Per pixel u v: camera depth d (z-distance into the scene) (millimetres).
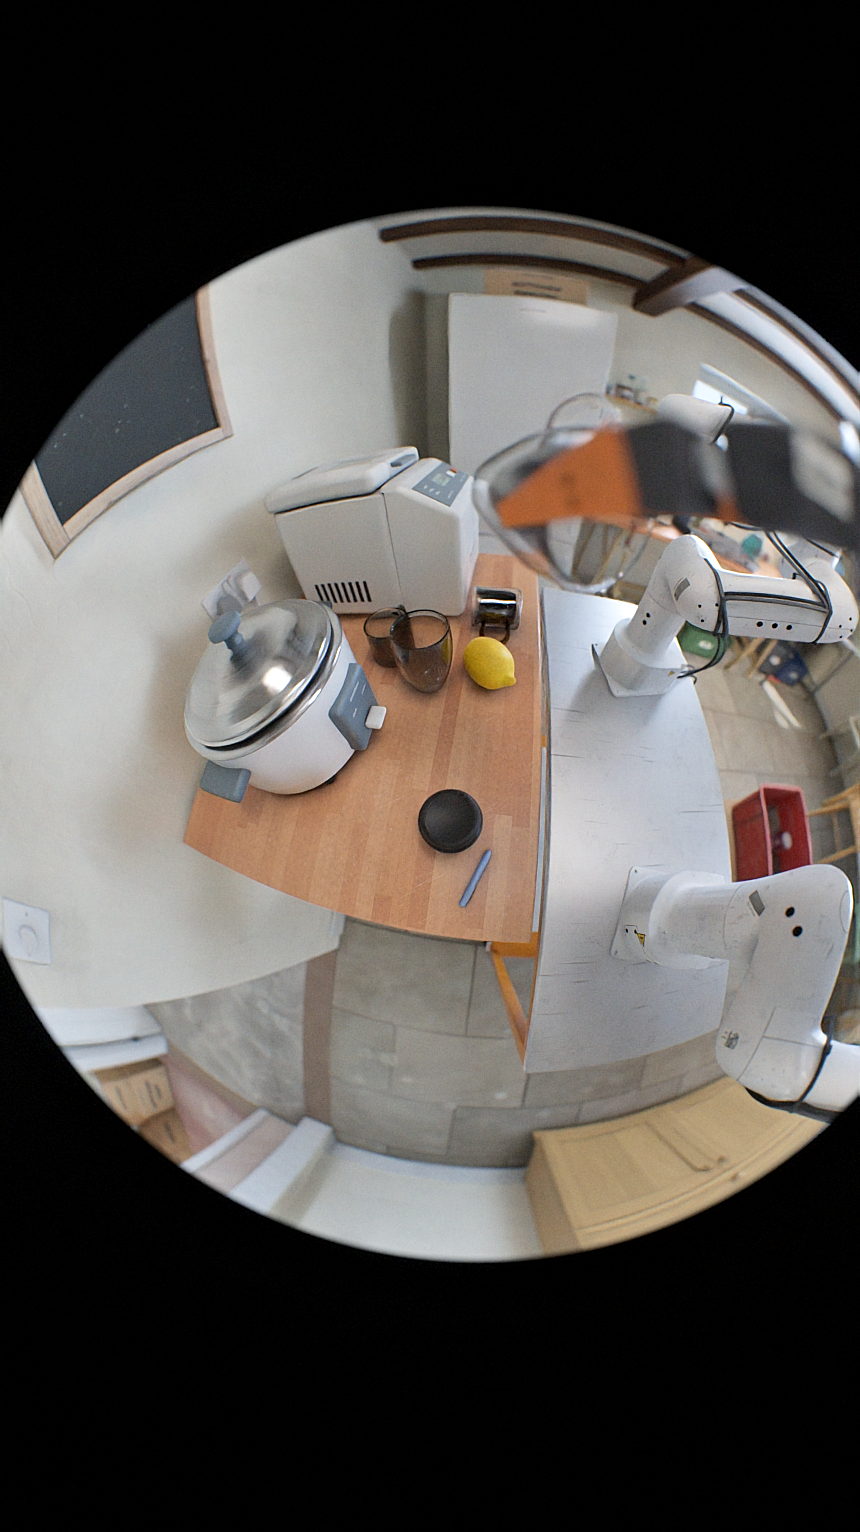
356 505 337
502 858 355
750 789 1329
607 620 578
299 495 308
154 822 272
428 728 442
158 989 162
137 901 198
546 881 344
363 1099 557
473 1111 569
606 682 492
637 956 278
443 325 484
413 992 894
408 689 475
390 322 313
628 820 376
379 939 1000
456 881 340
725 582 207
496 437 781
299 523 353
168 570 241
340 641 306
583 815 381
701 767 416
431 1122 516
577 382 508
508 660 426
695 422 124
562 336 334
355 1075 634
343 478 297
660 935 236
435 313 401
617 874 340
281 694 250
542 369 485
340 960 934
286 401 275
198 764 388
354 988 876
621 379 664
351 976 903
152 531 178
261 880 317
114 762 198
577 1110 539
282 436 337
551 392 570
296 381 253
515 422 712
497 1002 884
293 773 307
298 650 267
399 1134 446
